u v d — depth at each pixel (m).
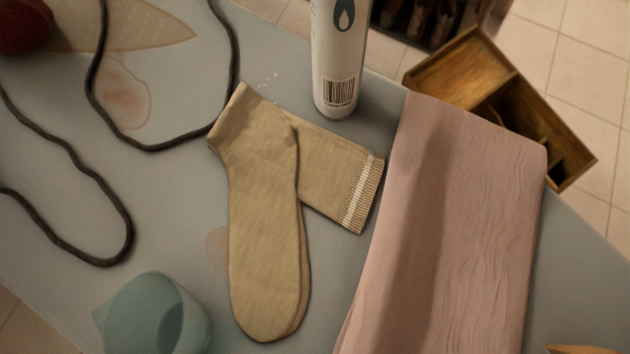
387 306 0.304
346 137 0.404
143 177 0.392
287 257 0.351
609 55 1.543
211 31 0.464
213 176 0.390
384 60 1.563
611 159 1.368
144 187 0.387
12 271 0.358
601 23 1.607
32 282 0.353
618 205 1.302
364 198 0.372
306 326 0.333
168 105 0.425
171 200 0.381
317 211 0.373
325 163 0.388
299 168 0.385
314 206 0.370
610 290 0.338
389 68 1.546
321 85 0.370
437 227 0.357
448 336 0.321
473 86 1.244
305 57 0.446
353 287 0.345
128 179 0.391
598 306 0.333
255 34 0.461
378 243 0.325
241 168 0.385
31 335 1.190
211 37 0.461
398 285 0.318
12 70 0.449
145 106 0.425
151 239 0.366
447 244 0.351
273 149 0.390
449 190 0.371
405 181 0.346
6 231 0.373
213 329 0.334
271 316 0.332
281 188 0.375
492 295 0.328
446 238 0.353
